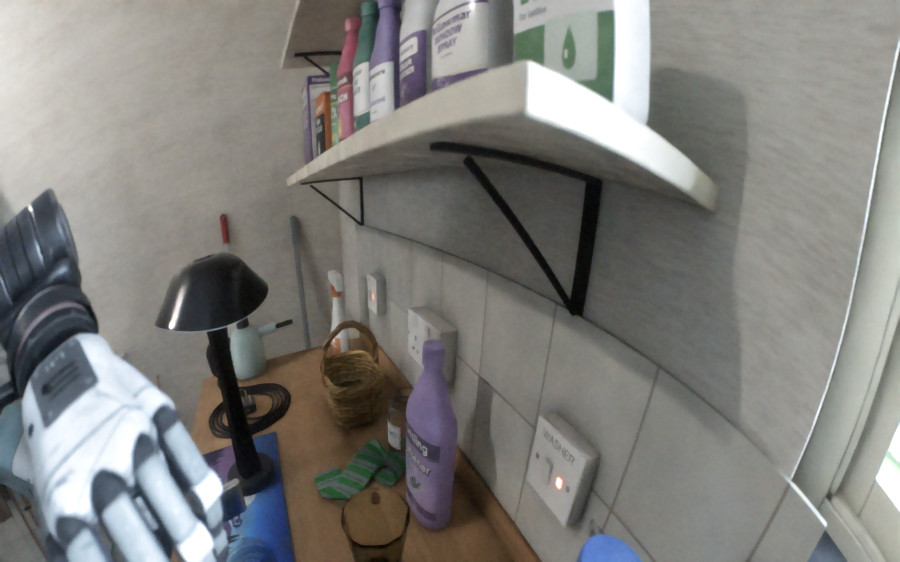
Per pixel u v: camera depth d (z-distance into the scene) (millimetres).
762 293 154
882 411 120
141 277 1027
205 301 444
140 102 680
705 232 186
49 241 114
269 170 1049
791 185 95
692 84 133
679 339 244
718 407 220
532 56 157
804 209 92
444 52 216
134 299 1052
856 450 170
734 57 84
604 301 315
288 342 1442
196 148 886
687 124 158
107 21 398
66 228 125
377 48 330
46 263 119
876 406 129
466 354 600
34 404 105
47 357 116
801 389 140
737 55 80
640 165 134
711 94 122
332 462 763
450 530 630
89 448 109
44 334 110
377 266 936
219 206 1040
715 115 130
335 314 1047
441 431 517
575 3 106
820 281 100
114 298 1006
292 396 971
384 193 790
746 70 81
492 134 161
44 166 570
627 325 296
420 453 559
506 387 511
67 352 119
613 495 354
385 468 740
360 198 951
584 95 104
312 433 840
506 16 169
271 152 1015
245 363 1026
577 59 128
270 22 722
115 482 113
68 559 110
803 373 135
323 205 1202
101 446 111
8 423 237
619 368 311
